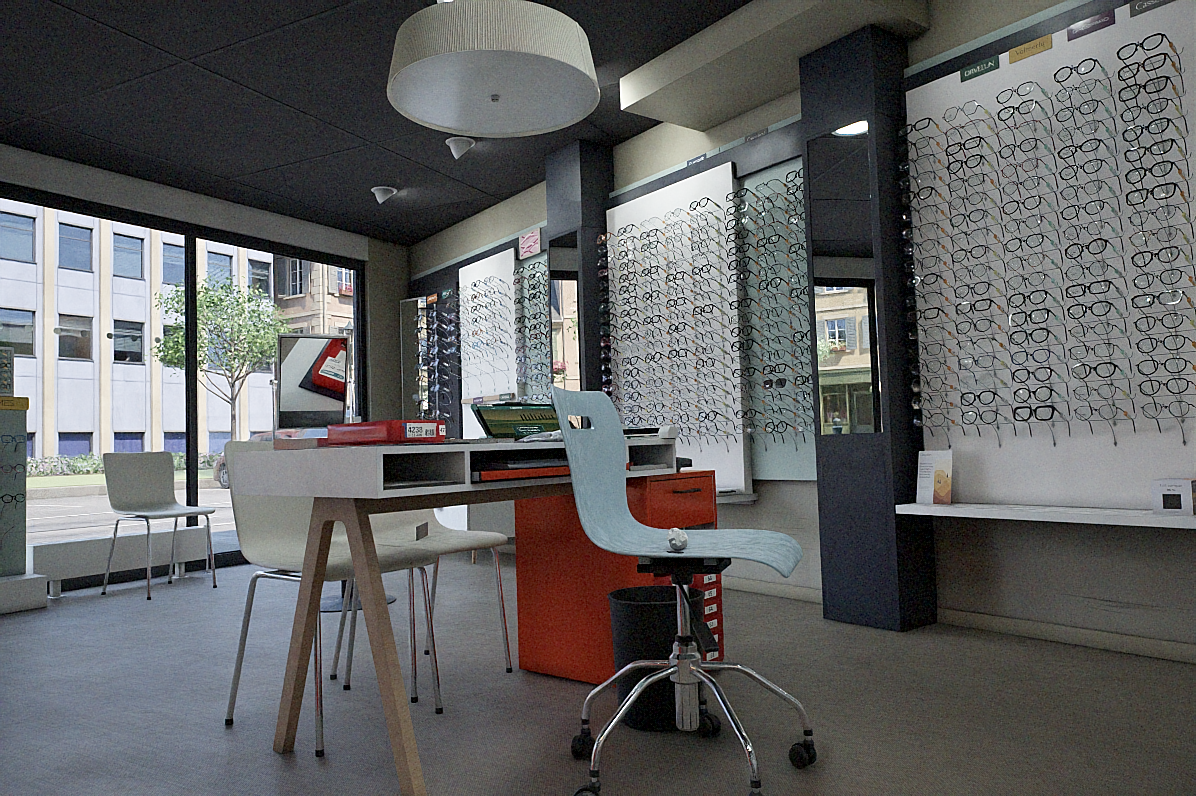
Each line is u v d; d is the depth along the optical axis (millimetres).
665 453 2571
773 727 2152
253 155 4922
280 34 3516
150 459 4907
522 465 2048
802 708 1876
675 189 4381
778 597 3912
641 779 1846
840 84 3377
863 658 2791
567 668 2645
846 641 3030
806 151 3502
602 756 1990
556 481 2135
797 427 3799
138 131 4506
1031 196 2790
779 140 3854
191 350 5534
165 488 4929
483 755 2021
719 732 2128
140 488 4817
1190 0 2540
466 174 5386
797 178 3807
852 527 3310
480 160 5133
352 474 1764
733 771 1874
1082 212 2783
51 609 4219
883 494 3199
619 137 4823
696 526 2791
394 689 1809
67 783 1930
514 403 2761
